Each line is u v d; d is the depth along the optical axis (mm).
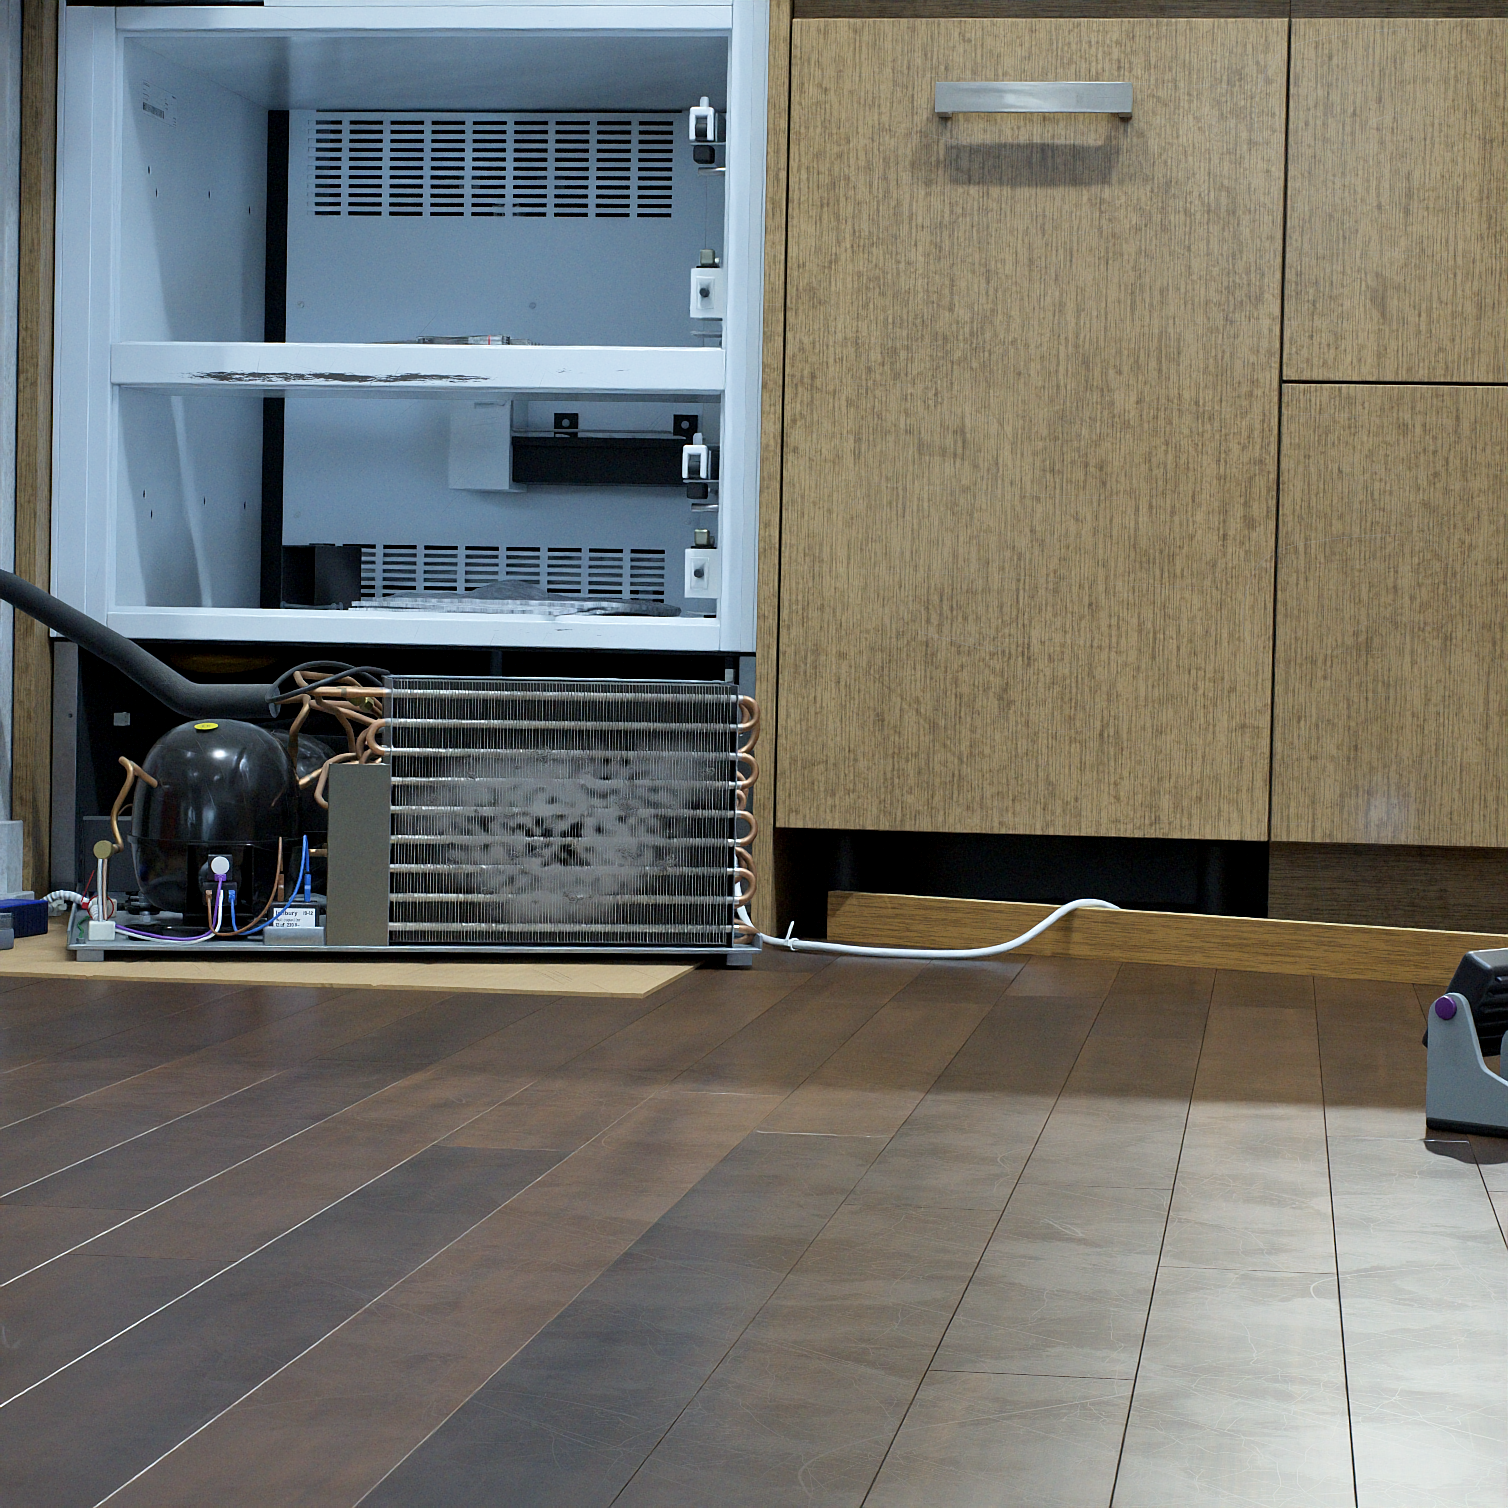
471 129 4137
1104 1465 1366
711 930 3252
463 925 3218
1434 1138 2264
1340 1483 1345
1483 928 3548
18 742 3637
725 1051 2640
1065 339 3489
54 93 3649
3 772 3622
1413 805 3459
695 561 3621
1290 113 3455
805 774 3534
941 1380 1513
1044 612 3499
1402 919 3558
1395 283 3447
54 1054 2542
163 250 3801
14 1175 2003
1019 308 3494
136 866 3283
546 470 4047
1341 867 3565
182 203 3862
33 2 3613
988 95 3456
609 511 4130
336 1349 1551
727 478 3576
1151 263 3476
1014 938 3465
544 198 4129
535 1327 1607
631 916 3238
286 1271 1730
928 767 3518
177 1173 2022
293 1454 1357
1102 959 3416
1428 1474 1363
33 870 3645
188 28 3634
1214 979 3254
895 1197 1989
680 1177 2044
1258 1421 1447
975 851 4157
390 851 3262
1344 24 3446
